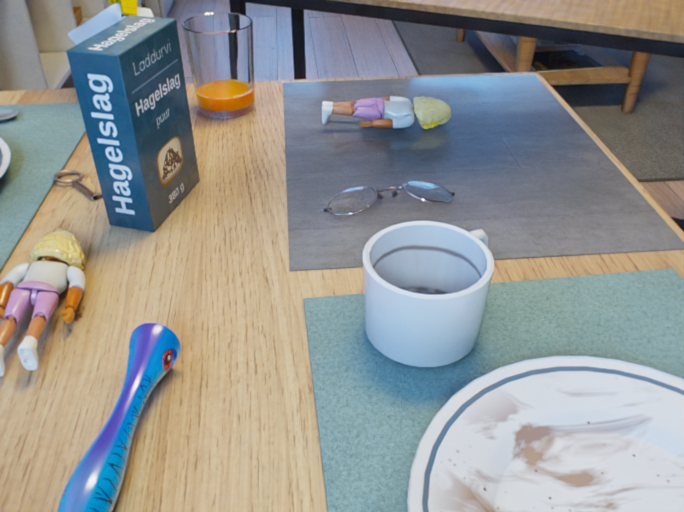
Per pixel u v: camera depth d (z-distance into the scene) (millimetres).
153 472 346
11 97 760
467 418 352
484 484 325
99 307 454
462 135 671
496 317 441
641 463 341
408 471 343
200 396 389
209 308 453
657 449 347
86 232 530
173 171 545
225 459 352
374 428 365
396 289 370
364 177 600
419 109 669
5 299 433
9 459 352
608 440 353
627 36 1193
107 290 470
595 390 370
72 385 396
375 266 421
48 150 643
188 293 467
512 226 534
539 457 344
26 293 429
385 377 397
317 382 394
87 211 556
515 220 541
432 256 438
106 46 457
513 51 2668
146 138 495
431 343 386
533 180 595
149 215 520
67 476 343
